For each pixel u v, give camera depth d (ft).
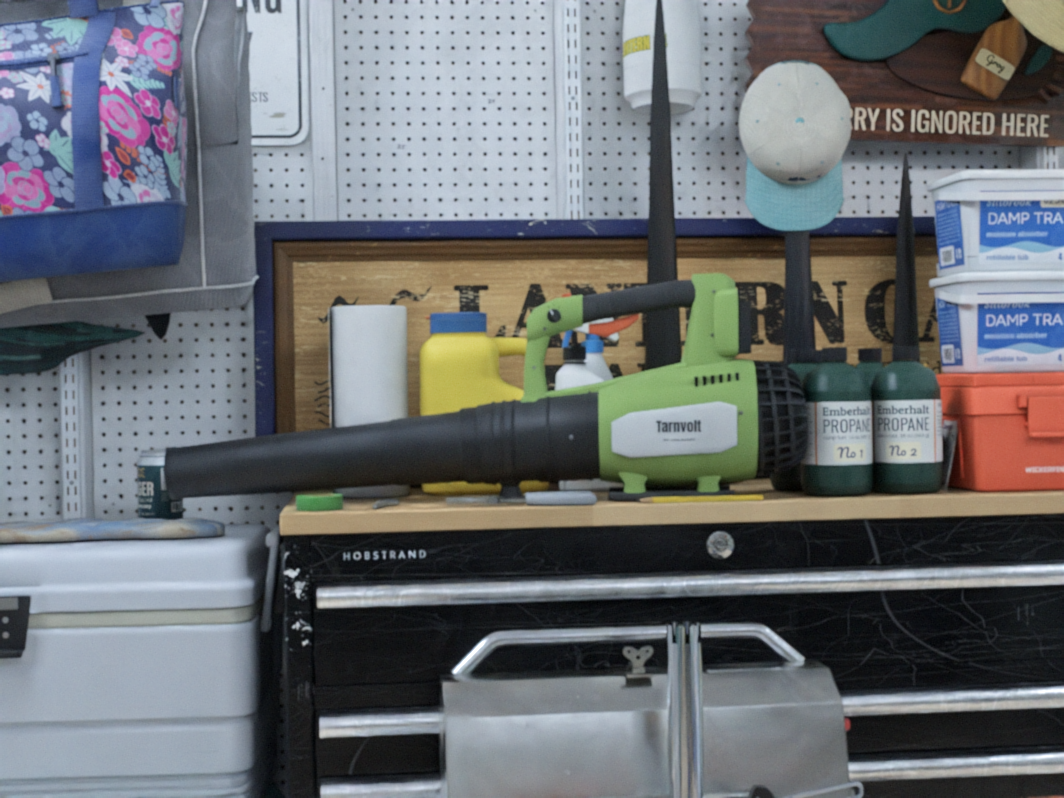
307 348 8.216
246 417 8.616
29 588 6.968
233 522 8.553
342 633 6.761
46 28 7.137
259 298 8.131
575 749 5.859
